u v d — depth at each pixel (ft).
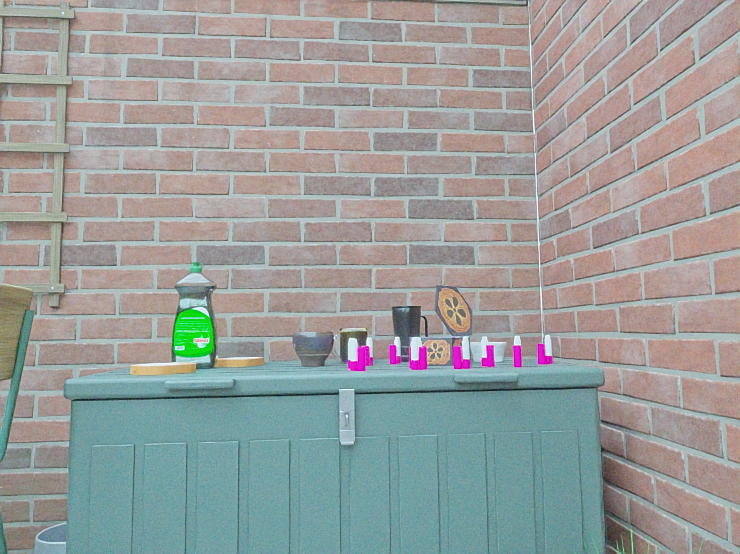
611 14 4.619
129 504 3.763
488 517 3.993
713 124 3.459
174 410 3.859
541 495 4.044
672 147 3.846
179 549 3.766
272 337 5.787
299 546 3.853
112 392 3.794
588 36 5.020
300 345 4.708
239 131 5.948
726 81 3.347
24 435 5.466
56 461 5.469
